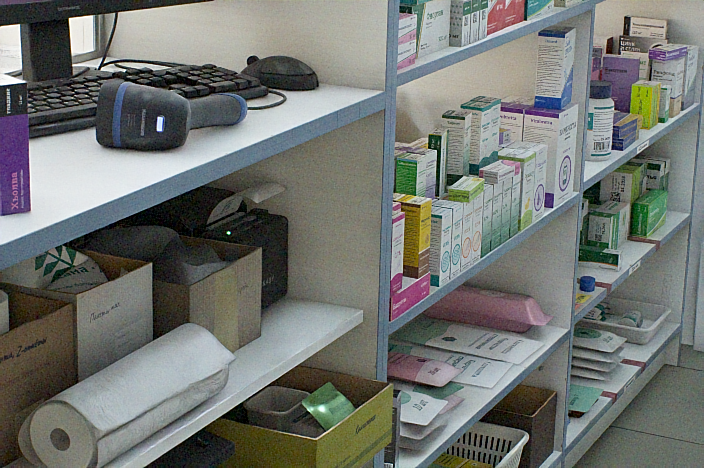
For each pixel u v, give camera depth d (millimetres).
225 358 1800
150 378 1704
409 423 2377
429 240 2246
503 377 2665
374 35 2026
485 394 2593
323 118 1892
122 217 1543
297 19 2068
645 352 3465
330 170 2100
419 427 2379
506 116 2716
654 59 3327
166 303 1876
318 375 2170
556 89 2693
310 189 2120
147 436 1696
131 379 1683
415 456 2360
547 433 2913
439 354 2736
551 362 2928
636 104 3243
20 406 1654
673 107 3348
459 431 2461
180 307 1868
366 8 2022
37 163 1648
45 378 1685
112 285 1774
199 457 1874
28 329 1647
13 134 1451
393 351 2744
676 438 3286
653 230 3418
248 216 2122
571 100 2790
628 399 3446
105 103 1694
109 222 1524
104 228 2279
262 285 2092
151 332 1863
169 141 1699
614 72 3351
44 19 1913
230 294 1942
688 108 3450
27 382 1659
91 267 1847
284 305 2138
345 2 2032
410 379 2499
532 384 2955
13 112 1446
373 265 2107
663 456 3200
